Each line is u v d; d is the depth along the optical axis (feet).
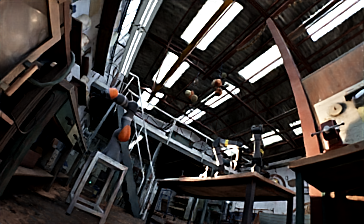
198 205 22.353
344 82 3.850
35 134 2.129
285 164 32.057
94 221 4.050
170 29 17.994
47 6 0.995
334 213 2.491
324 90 4.569
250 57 19.926
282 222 11.386
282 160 33.589
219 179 3.733
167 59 22.366
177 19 16.681
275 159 34.824
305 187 24.390
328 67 4.712
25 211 1.976
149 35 17.737
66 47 1.772
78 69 7.630
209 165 16.928
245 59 19.925
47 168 4.818
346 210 2.273
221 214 19.253
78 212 4.099
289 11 13.069
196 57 20.701
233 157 42.674
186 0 14.515
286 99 23.208
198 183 4.560
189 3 14.854
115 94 5.476
